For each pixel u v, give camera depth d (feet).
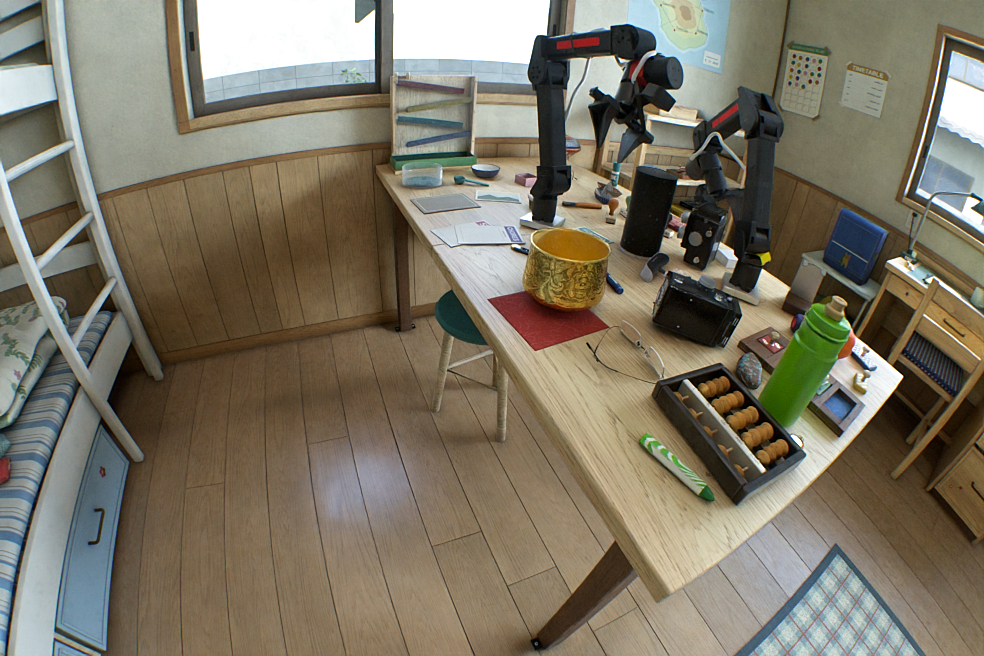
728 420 1.547
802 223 6.609
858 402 1.637
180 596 2.663
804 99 5.713
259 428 4.443
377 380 5.264
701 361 1.991
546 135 2.887
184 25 3.147
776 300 2.606
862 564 2.815
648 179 2.636
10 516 1.672
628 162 6.176
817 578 2.830
